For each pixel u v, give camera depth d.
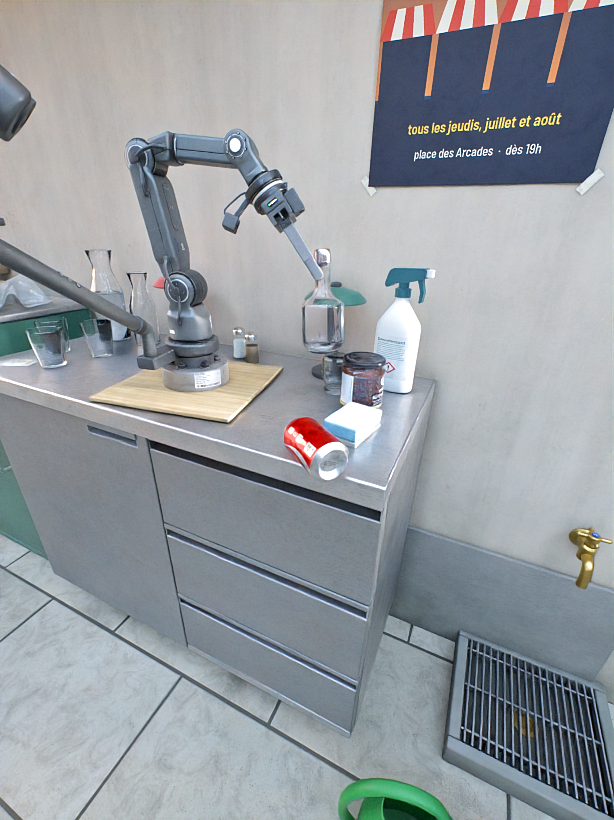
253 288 1.065
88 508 1.002
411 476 0.891
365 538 0.622
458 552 1.108
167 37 0.894
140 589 1.064
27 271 0.458
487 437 0.950
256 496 0.696
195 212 1.047
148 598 1.065
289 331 1.071
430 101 0.732
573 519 0.940
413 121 0.755
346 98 0.790
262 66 0.833
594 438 0.847
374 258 0.894
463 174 0.754
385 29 0.716
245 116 0.890
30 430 0.966
